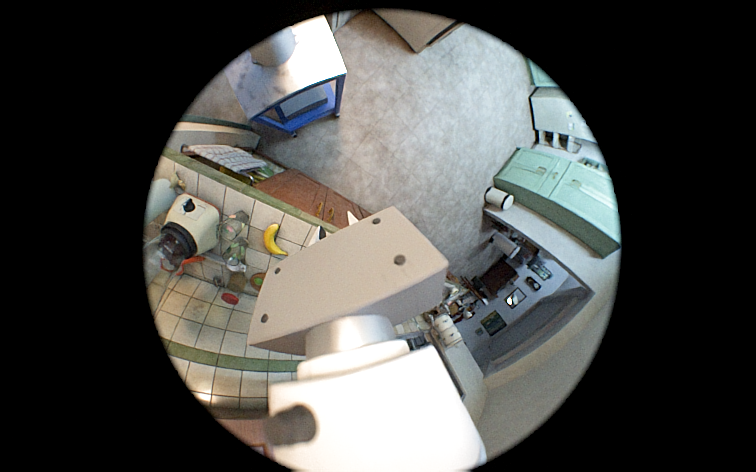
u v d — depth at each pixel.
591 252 0.671
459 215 1.978
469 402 0.774
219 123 0.329
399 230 0.084
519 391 0.638
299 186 0.668
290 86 0.251
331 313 0.057
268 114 0.608
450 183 1.545
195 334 0.238
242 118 0.536
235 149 0.372
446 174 1.446
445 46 0.501
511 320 3.434
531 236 1.354
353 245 0.087
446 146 1.214
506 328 3.453
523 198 1.410
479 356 2.910
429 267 0.059
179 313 0.222
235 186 0.278
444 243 2.308
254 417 0.135
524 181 1.262
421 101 0.864
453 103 0.909
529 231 1.389
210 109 0.356
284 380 0.379
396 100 0.826
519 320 3.227
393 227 0.088
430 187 1.504
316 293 0.068
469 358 1.410
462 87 0.798
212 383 0.180
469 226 2.255
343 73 0.276
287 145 0.815
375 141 1.026
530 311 3.054
